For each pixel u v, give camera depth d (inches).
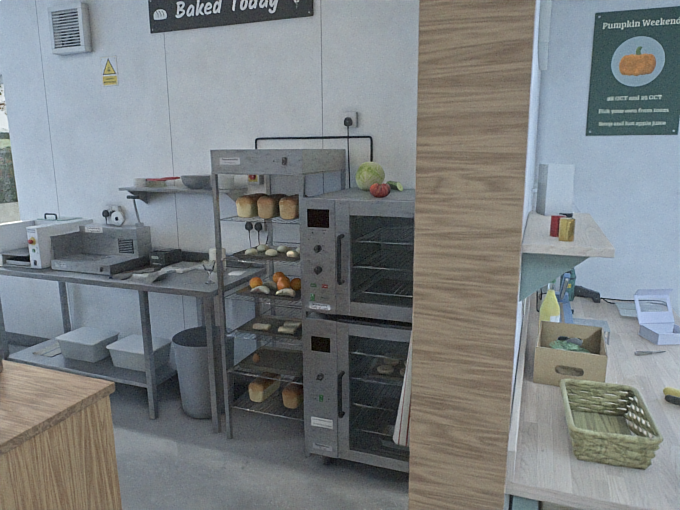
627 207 105.21
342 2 117.65
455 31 38.55
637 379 69.71
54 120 154.77
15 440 56.66
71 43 146.84
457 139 40.01
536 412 61.20
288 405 116.96
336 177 126.35
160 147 142.99
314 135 126.27
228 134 134.64
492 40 37.77
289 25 123.14
